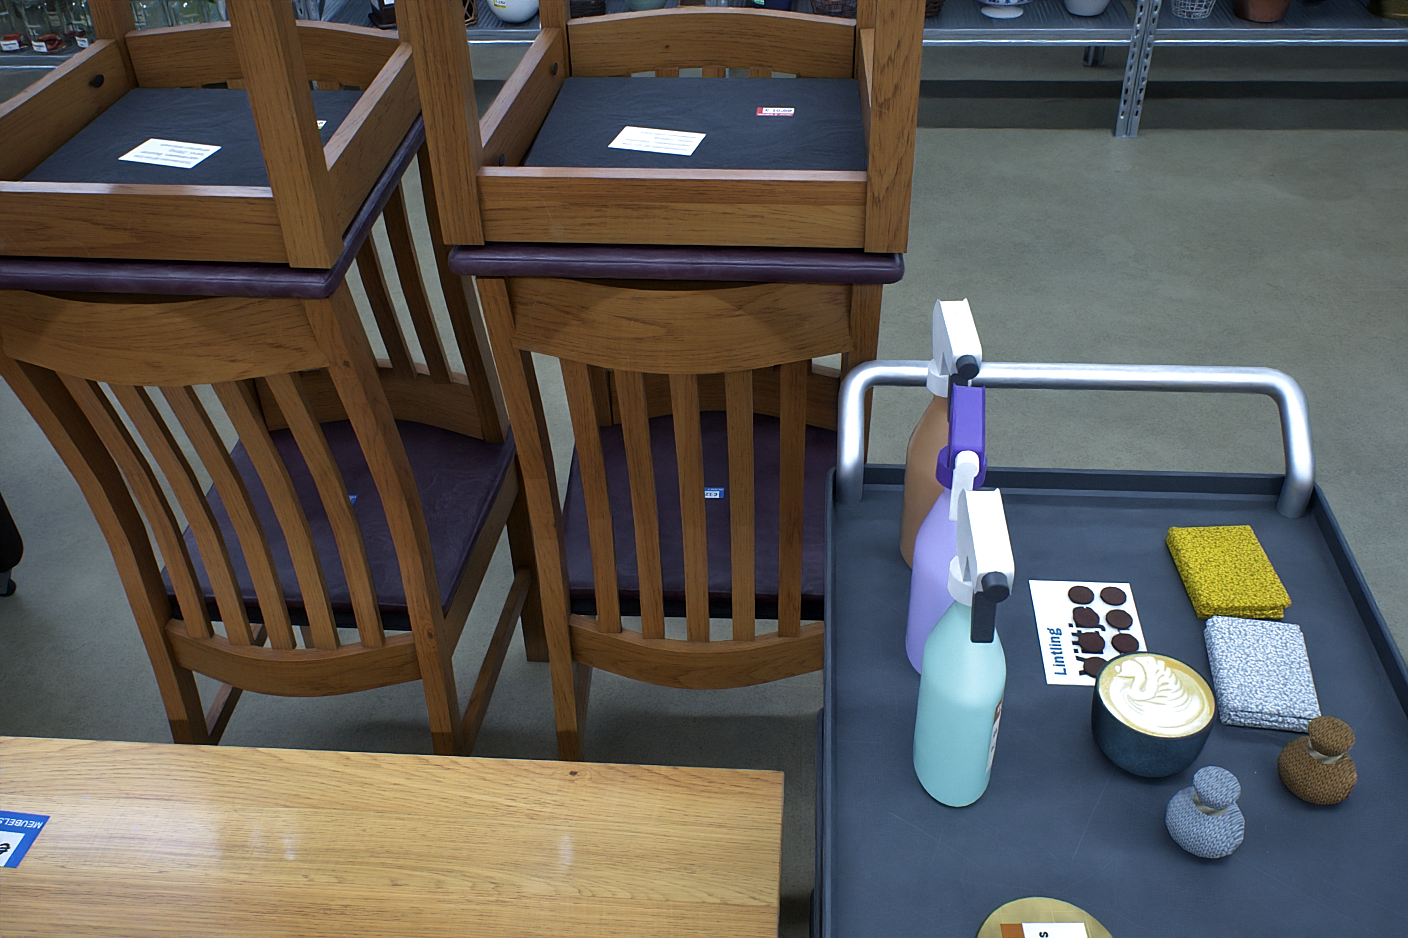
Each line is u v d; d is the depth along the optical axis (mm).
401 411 1904
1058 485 1205
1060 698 1009
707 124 1376
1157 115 3884
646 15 1487
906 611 1091
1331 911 855
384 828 1443
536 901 1363
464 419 1859
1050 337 2920
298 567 1516
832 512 1160
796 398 1325
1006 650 1051
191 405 1321
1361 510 2413
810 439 1854
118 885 1394
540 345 1273
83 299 1207
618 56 1504
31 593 2338
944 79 4160
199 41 1502
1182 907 861
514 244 1195
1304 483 1150
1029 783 945
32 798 1490
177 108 1457
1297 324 2933
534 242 1197
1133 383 1192
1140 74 3655
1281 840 900
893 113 1074
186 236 1161
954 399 907
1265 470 2516
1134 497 1201
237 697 1864
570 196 1154
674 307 1197
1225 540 1120
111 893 1386
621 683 2122
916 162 3672
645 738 2028
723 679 1597
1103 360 2839
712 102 1425
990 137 3793
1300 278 3095
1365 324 2925
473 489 1785
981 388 919
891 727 991
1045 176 3576
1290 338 2888
